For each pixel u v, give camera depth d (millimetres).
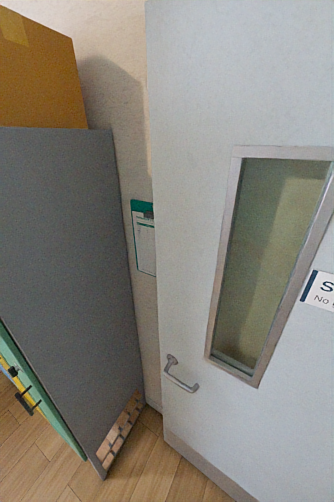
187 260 529
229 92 325
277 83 290
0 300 451
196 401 841
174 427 1110
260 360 539
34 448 1292
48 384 631
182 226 490
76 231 586
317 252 357
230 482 1019
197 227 469
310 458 609
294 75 278
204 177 408
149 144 580
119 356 979
